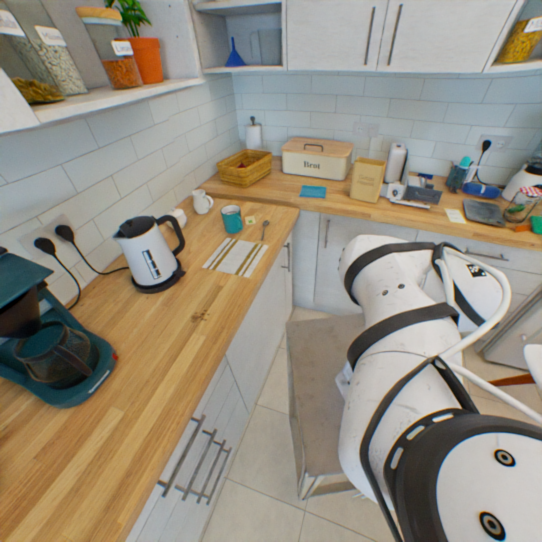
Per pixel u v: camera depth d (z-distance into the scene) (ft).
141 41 2.221
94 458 1.677
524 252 3.549
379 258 1.178
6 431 1.823
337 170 4.567
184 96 3.820
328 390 1.991
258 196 4.348
